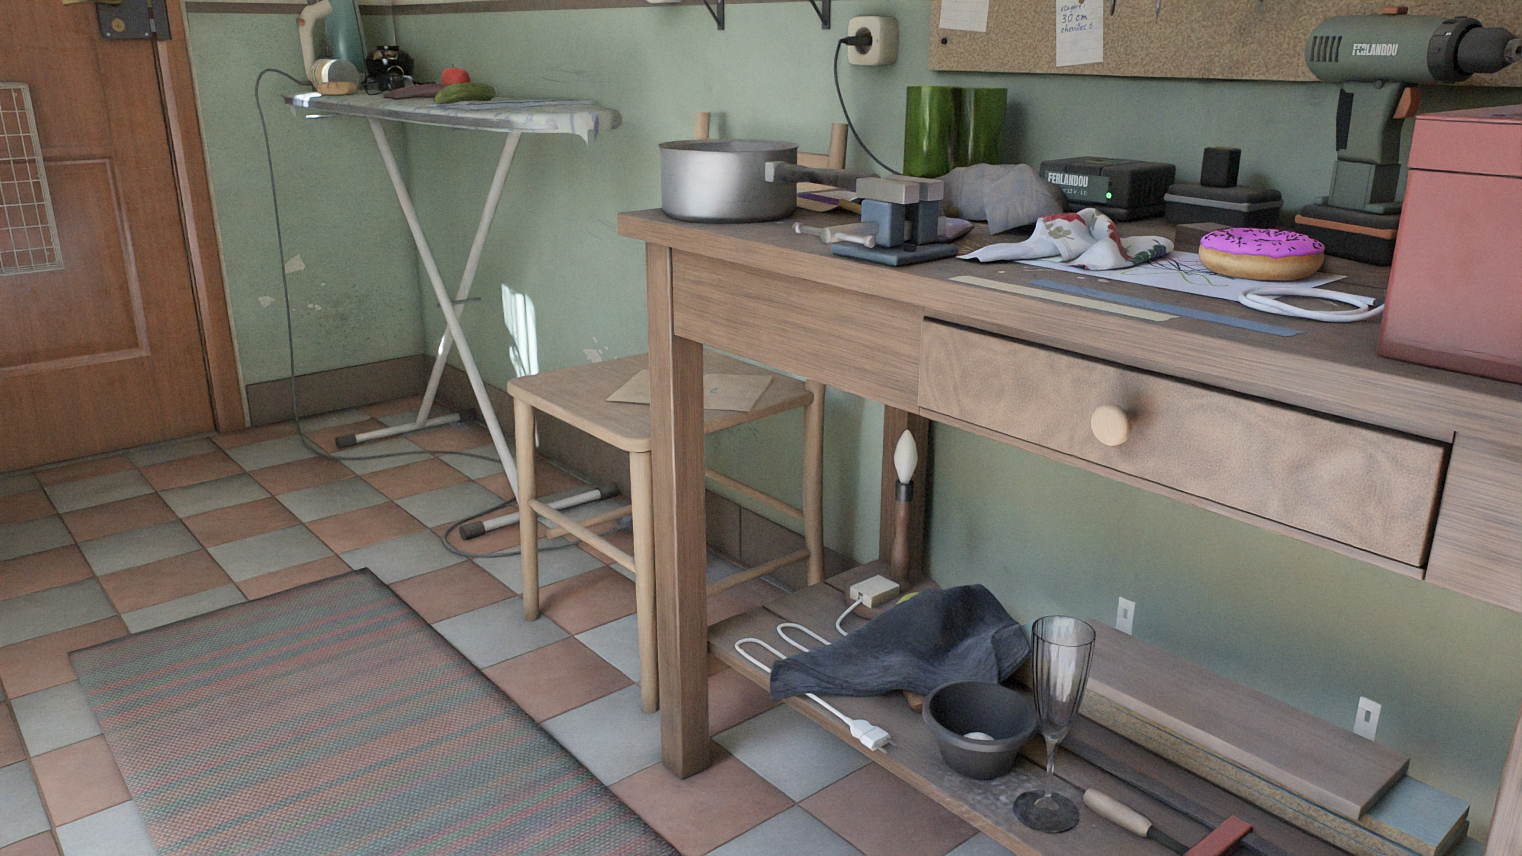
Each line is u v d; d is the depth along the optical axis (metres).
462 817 1.516
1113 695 1.328
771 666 1.516
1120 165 1.326
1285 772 1.180
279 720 1.731
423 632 1.987
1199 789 1.269
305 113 2.946
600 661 1.908
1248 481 0.837
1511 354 0.697
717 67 2.023
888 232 1.070
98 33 2.611
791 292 1.204
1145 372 0.891
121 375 2.821
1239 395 0.834
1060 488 1.624
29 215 2.619
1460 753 1.267
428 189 3.079
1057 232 1.086
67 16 2.565
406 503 2.553
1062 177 1.357
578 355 2.628
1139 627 1.568
